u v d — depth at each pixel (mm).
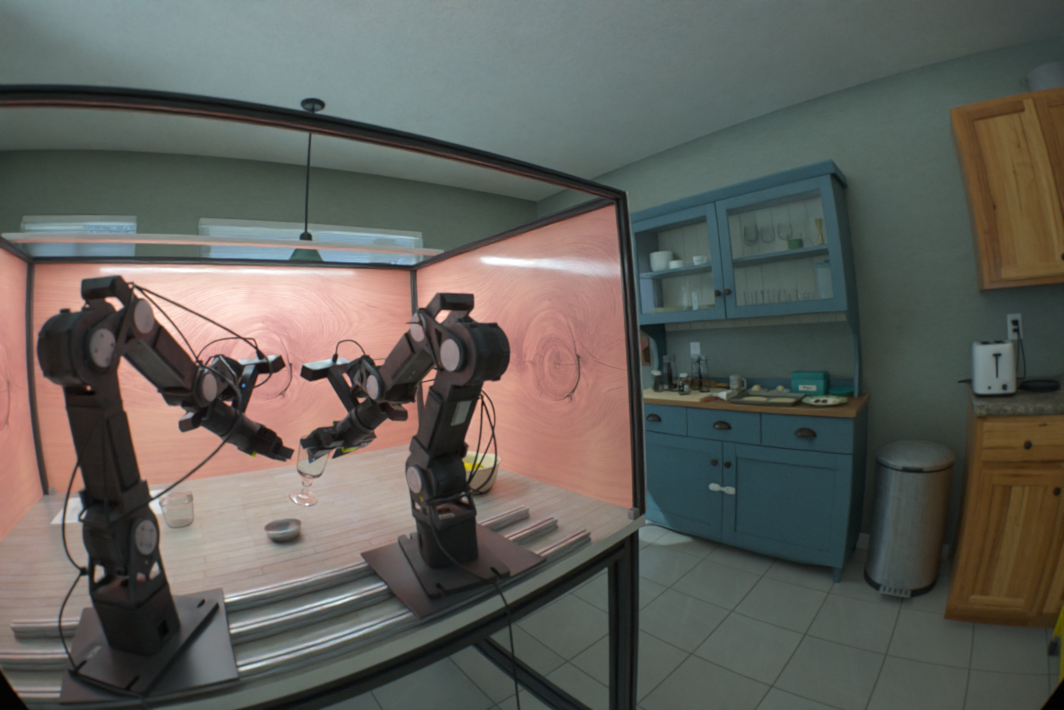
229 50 1291
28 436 667
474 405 623
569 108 2123
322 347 1330
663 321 2396
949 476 1253
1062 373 1048
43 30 757
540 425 1055
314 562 643
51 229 1516
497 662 1148
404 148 537
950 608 982
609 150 2701
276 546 687
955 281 1460
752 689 1051
